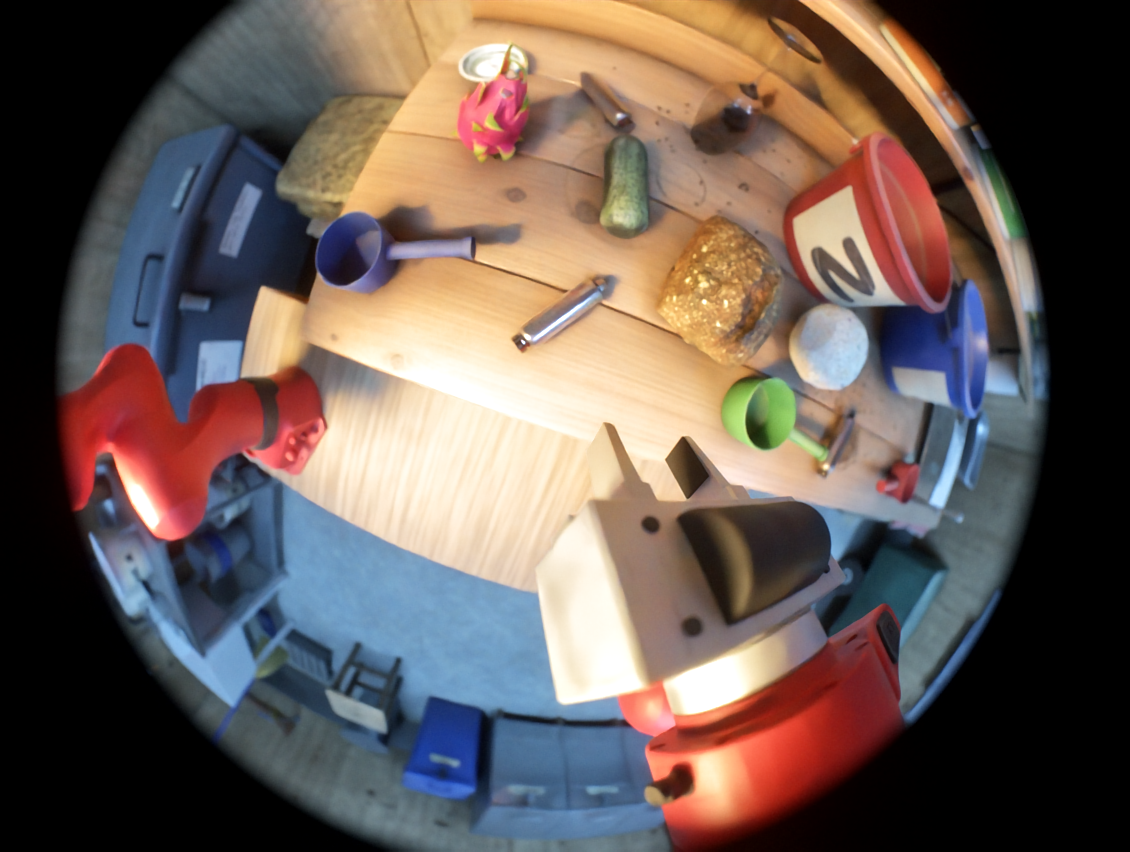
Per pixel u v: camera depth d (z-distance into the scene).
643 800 0.710
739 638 0.059
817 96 0.257
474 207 0.346
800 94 0.265
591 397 0.370
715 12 0.206
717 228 0.306
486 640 1.356
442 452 0.516
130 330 0.333
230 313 0.607
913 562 0.869
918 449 0.428
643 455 0.379
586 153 0.347
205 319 0.515
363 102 0.507
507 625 1.352
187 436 0.202
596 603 0.072
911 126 0.165
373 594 1.304
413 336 0.353
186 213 0.336
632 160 0.302
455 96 0.328
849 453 0.405
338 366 0.494
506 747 1.091
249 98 0.464
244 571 1.253
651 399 0.374
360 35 0.335
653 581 0.072
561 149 0.345
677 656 0.053
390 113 0.516
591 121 0.343
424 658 1.353
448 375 0.359
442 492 0.521
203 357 0.538
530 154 0.344
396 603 1.313
